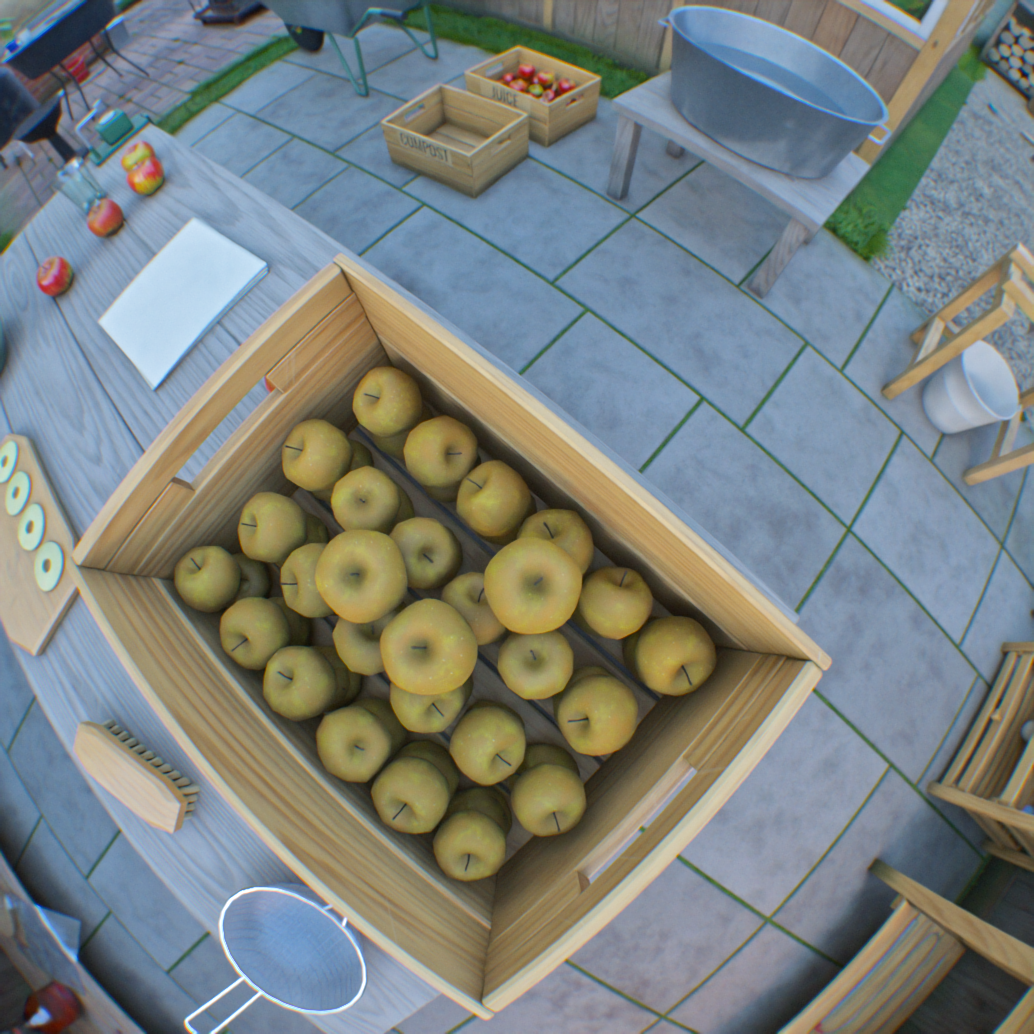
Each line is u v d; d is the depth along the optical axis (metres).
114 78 1.981
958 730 1.117
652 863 0.230
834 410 1.325
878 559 1.236
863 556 1.234
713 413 1.321
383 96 1.650
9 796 1.078
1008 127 1.832
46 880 1.014
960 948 0.771
